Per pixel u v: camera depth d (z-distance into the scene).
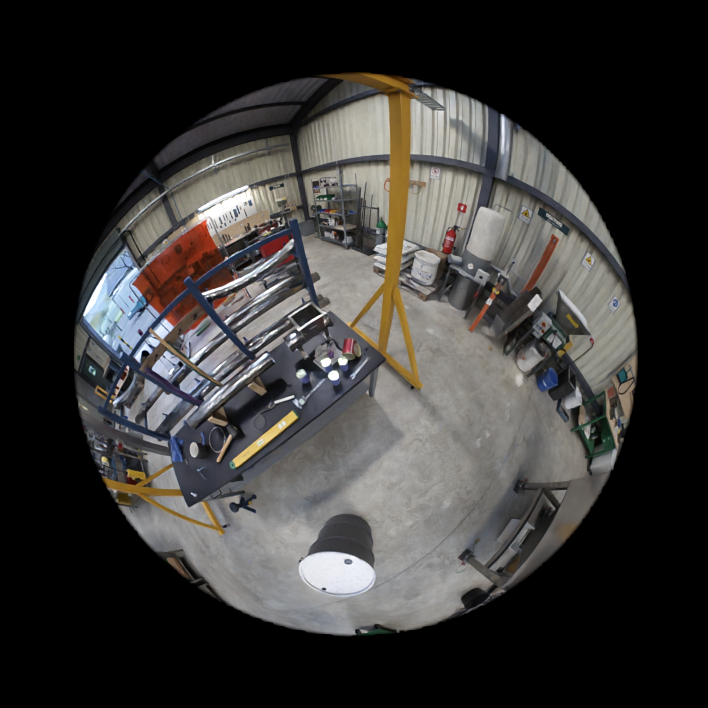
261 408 0.933
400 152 0.349
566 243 0.588
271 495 1.197
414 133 0.921
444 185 1.488
